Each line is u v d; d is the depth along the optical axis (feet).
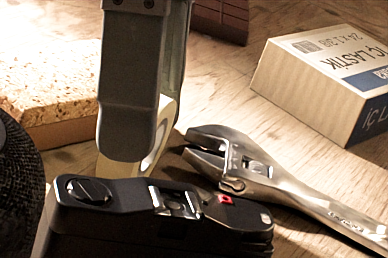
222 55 2.427
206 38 2.492
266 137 2.101
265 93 2.275
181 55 1.757
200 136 1.929
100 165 1.639
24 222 0.980
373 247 1.798
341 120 2.168
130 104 1.543
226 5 2.635
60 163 1.733
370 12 3.173
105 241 1.308
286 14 2.871
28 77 1.765
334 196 1.966
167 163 1.860
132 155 1.569
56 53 1.892
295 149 2.096
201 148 1.959
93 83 1.831
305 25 2.840
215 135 1.930
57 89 1.762
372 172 2.122
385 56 2.409
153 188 1.342
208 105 2.146
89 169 1.747
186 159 1.856
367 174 2.105
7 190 0.959
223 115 2.126
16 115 1.672
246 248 1.366
